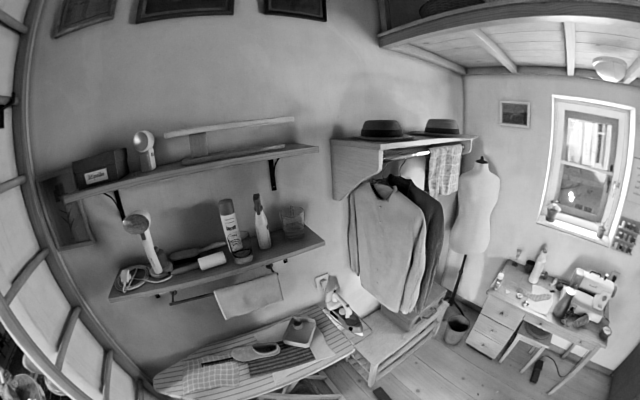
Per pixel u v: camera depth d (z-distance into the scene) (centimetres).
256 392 63.9
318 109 97.0
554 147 115.9
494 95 140.8
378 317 149.1
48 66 25.7
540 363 90.4
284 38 80.2
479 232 146.3
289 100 88.8
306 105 93.5
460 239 152.7
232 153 66.6
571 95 85.9
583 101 84.9
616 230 64.9
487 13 54.5
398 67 117.5
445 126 106.9
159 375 58.2
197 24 59.9
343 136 107.5
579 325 60.4
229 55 70.7
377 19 102.1
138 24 46.4
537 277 112.5
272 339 94.7
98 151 50.2
